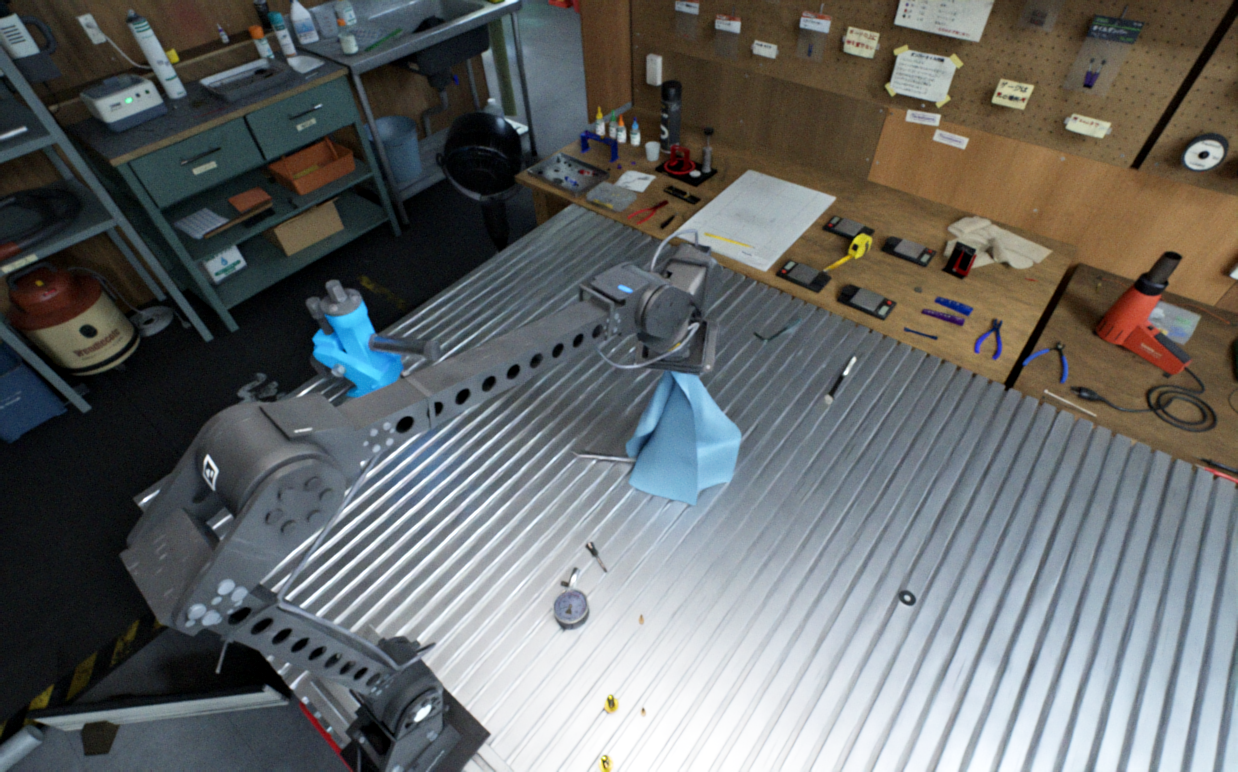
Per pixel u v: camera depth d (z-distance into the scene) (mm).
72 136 2267
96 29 2270
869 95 1725
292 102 2476
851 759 805
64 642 1836
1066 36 1381
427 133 3584
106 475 2239
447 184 3510
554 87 4333
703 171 1915
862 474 1094
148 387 2527
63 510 2145
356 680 595
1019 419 1162
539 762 827
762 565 1000
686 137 2098
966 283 1539
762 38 1820
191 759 1617
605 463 1130
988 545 996
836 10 1647
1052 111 1480
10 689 1752
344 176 2891
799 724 845
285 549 411
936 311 1465
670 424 978
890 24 1587
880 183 1858
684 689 869
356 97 3218
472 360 519
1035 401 1189
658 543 1033
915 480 1096
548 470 1139
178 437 2345
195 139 2275
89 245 2619
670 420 973
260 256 2903
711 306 1408
